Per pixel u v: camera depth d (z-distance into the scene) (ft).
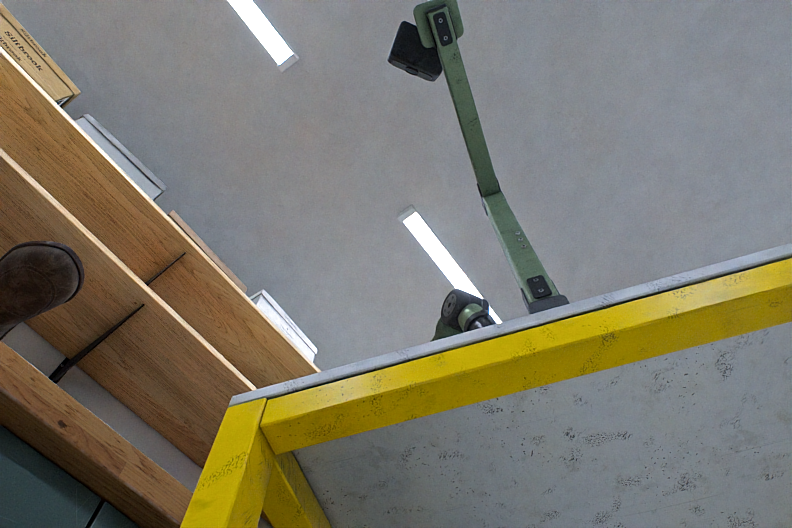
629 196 6.893
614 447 1.745
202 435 4.962
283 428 1.538
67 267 2.641
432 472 1.779
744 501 1.855
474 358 1.501
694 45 6.150
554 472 1.787
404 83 6.279
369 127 6.485
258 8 5.887
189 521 1.286
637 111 6.449
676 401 1.670
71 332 4.483
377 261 7.226
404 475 1.783
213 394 4.769
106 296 4.347
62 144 4.817
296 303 7.477
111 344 4.538
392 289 7.406
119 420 4.689
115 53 6.100
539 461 1.765
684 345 1.439
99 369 4.642
